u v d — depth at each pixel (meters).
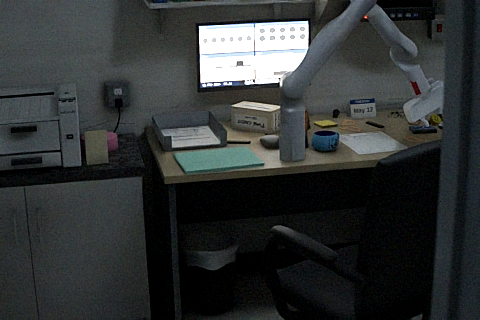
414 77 3.402
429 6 3.775
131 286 3.554
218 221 4.092
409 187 2.602
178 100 3.892
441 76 4.119
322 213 4.190
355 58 4.006
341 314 2.816
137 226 3.486
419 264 2.782
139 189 3.445
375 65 4.035
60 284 3.489
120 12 3.731
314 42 3.254
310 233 4.207
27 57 3.701
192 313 3.794
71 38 3.718
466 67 0.987
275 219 4.149
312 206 4.086
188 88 3.886
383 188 2.554
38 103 3.546
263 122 3.729
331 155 3.430
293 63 3.873
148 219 4.020
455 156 1.022
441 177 1.102
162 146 3.588
